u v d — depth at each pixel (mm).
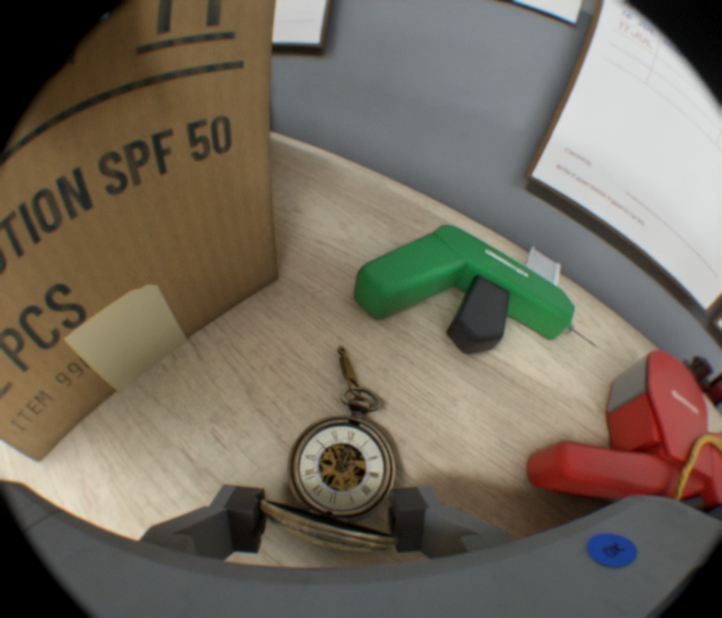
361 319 174
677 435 108
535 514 116
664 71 85
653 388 128
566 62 145
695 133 98
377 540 65
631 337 222
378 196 280
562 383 171
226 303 153
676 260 165
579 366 184
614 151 158
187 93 68
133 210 80
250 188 120
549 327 184
